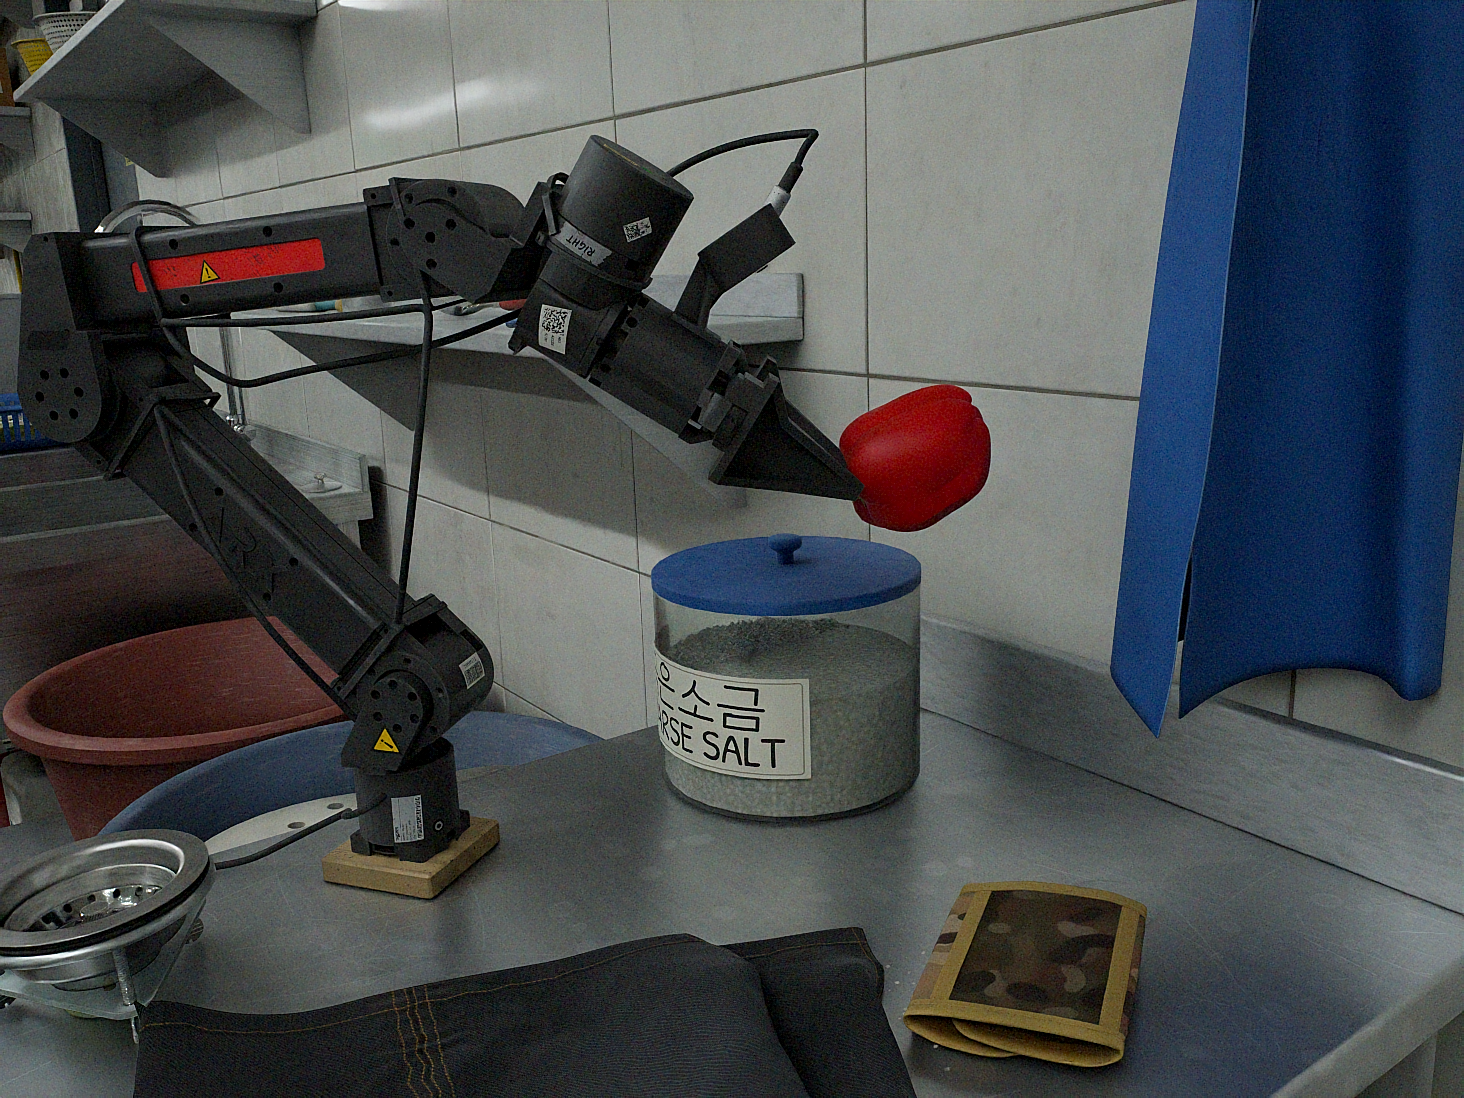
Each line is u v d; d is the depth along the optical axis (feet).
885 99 3.264
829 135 3.464
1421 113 2.034
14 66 14.769
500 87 4.988
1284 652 2.470
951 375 3.235
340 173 6.609
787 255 3.699
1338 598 2.409
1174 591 2.177
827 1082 1.805
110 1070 1.927
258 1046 1.923
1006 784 2.839
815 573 2.750
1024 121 2.911
